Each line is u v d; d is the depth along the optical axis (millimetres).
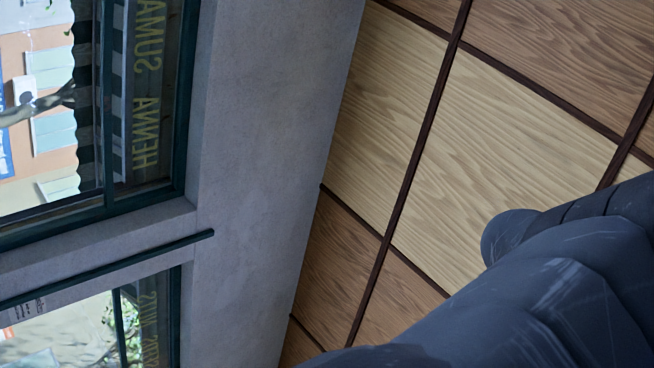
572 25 1939
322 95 2903
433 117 2577
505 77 2232
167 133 2823
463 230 2628
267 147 2858
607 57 1870
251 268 3390
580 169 2083
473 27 2278
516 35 2135
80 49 3771
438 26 2412
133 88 2498
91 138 4284
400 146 2793
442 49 2434
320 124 3031
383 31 2664
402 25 2565
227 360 3857
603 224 51
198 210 2786
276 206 3197
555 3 1964
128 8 2238
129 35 2320
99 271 2515
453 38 2356
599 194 61
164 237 2730
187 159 2710
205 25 2261
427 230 2806
